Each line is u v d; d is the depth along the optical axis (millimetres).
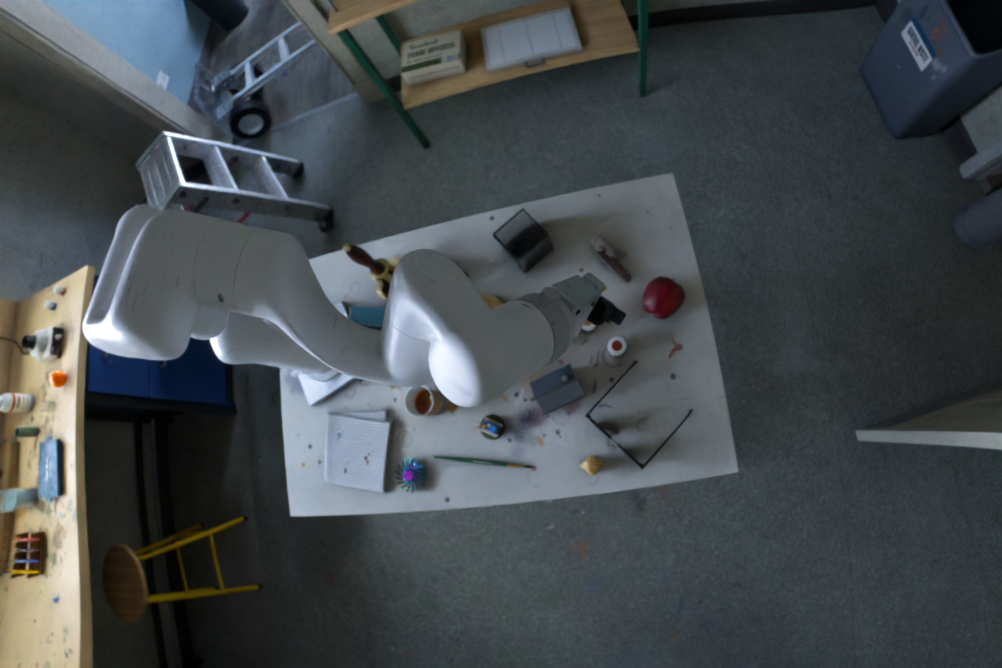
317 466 961
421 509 890
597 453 830
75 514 1168
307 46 2096
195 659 1921
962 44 1128
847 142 1633
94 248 1889
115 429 1901
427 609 1735
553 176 1923
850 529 1408
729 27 1850
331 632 1812
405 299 397
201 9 2546
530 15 1738
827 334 1551
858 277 1549
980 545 1258
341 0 1322
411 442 919
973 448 1319
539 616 1631
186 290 365
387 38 1863
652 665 1497
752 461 1550
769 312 1621
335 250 2126
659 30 1931
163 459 2168
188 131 2123
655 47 1920
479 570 1716
